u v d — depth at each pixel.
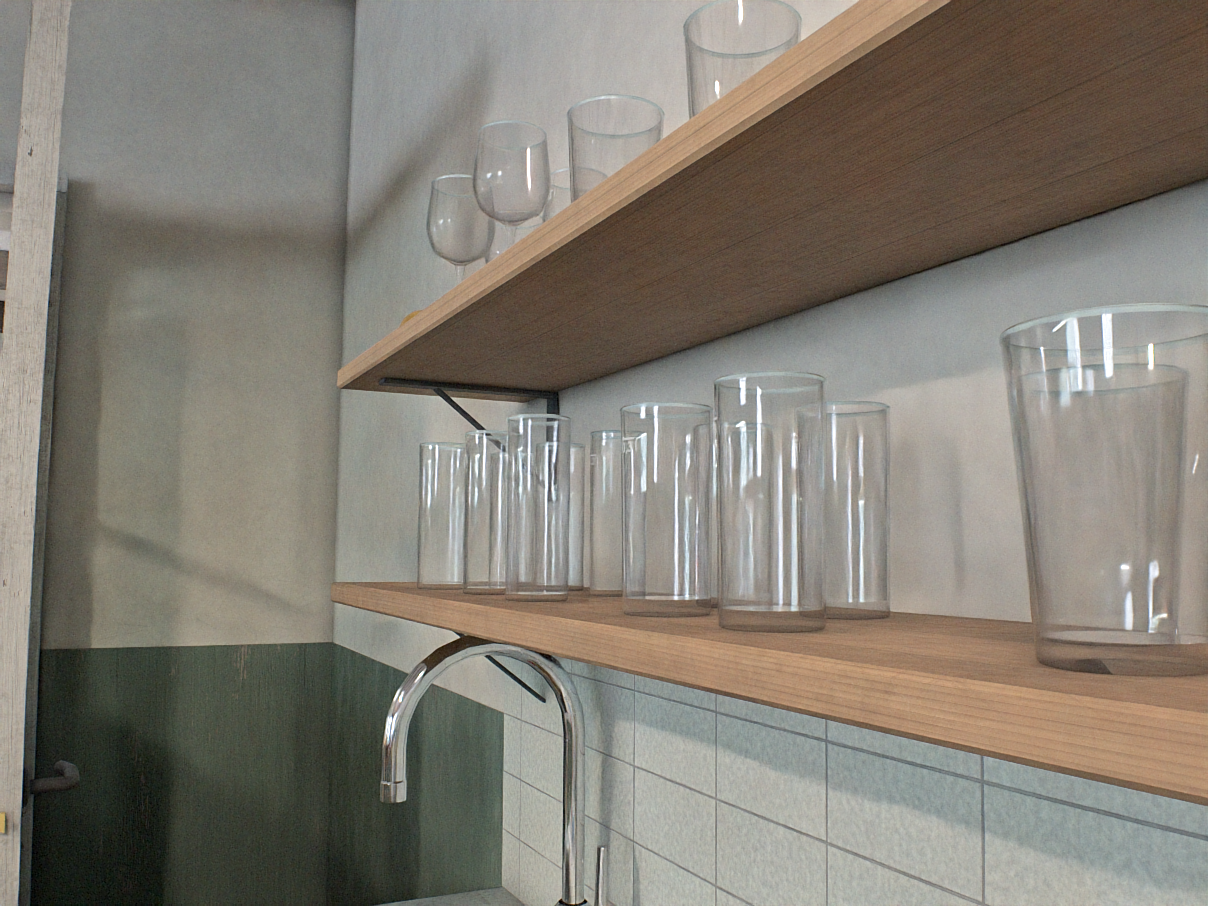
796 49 0.425
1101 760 0.280
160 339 2.228
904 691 0.350
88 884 2.071
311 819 2.288
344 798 2.161
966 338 0.660
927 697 0.341
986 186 0.530
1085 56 0.387
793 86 0.426
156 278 2.234
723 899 0.855
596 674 1.091
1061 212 0.568
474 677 1.469
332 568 2.359
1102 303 0.569
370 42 2.318
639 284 0.737
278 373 2.339
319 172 2.420
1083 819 0.548
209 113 2.314
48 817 2.048
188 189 2.280
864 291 0.752
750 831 0.826
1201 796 0.253
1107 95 0.420
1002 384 0.631
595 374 1.118
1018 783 0.589
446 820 1.547
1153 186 0.524
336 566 2.344
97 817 2.090
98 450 2.153
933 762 0.650
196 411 2.250
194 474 2.238
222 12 2.344
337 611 2.313
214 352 2.278
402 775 0.942
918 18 0.363
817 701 0.392
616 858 1.030
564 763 1.026
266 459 2.311
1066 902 0.554
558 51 1.305
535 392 1.230
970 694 0.324
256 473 2.299
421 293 1.818
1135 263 0.551
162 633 2.181
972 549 0.646
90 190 2.185
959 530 0.657
